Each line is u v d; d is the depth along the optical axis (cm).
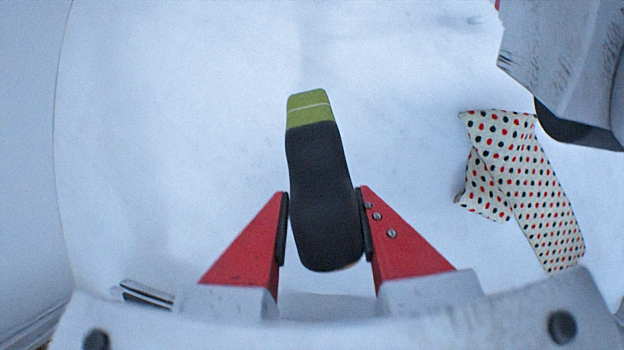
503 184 22.0
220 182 26.9
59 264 31.8
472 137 21.7
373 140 24.1
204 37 25.2
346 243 7.5
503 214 21.9
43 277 27.4
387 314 5.1
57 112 30.5
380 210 8.2
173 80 26.3
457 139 22.8
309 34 23.6
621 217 18.9
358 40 23.0
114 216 30.2
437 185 23.7
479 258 23.8
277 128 25.3
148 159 28.1
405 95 23.1
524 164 21.4
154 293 29.3
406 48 22.4
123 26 26.6
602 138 5.6
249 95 25.3
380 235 7.3
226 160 26.5
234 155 26.3
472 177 22.2
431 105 22.8
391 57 22.8
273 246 7.4
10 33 17.2
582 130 6.1
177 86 26.3
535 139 21.0
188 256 28.8
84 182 30.7
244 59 24.9
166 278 30.0
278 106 25.0
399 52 22.6
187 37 25.5
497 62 9.0
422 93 22.8
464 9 20.7
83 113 29.3
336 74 23.8
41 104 27.6
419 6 21.5
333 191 7.9
